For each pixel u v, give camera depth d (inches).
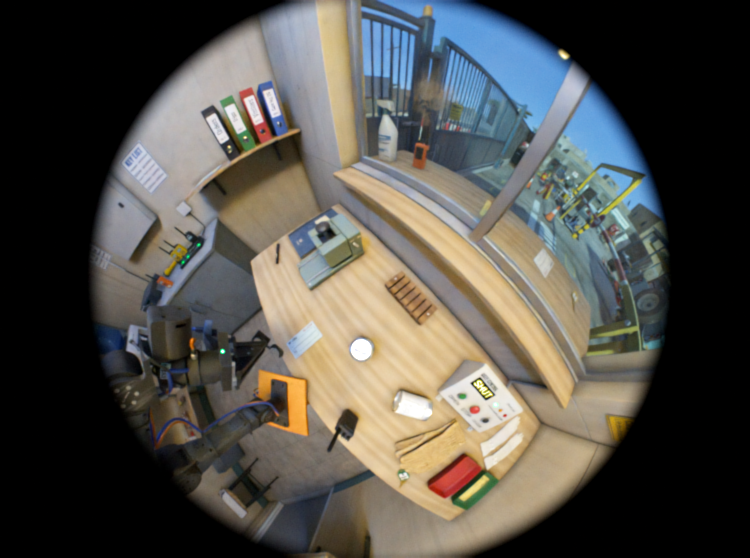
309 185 42.41
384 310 20.25
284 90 11.93
